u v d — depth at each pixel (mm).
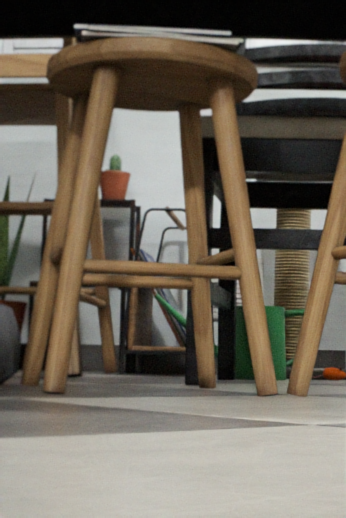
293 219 2509
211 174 1676
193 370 1675
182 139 1471
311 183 2097
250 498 353
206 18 1737
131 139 2720
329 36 1753
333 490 382
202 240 1501
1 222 2465
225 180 1309
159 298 2237
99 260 1226
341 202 1308
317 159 1681
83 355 2707
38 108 2143
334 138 1674
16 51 2704
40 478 386
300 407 1024
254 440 604
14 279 2698
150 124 2724
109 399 1086
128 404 990
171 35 1242
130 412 855
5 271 2506
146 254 2479
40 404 938
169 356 2724
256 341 1292
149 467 440
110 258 2718
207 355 1534
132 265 1240
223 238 1685
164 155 2727
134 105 1472
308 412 932
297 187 2097
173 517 305
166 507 325
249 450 538
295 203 2097
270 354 1299
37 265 2703
